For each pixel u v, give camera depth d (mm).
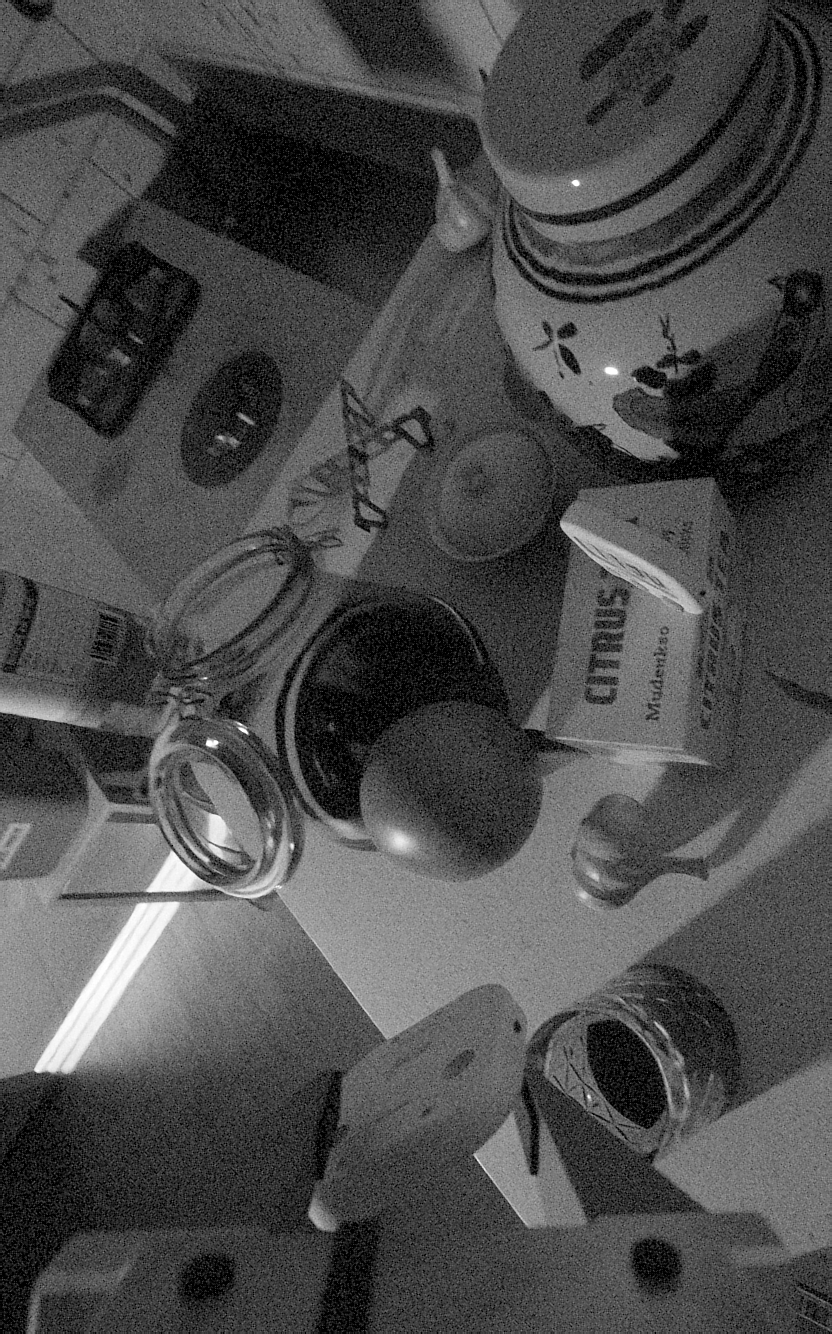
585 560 366
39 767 1119
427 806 357
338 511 605
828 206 274
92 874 2059
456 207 551
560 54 278
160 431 828
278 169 1032
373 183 856
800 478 423
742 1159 366
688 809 415
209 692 383
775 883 385
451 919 475
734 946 388
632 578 331
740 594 400
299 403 716
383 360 617
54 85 870
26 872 1110
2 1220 1945
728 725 391
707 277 283
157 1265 86
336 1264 85
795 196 272
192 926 1821
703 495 342
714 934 394
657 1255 88
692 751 335
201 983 1766
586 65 270
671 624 337
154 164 978
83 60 875
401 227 920
